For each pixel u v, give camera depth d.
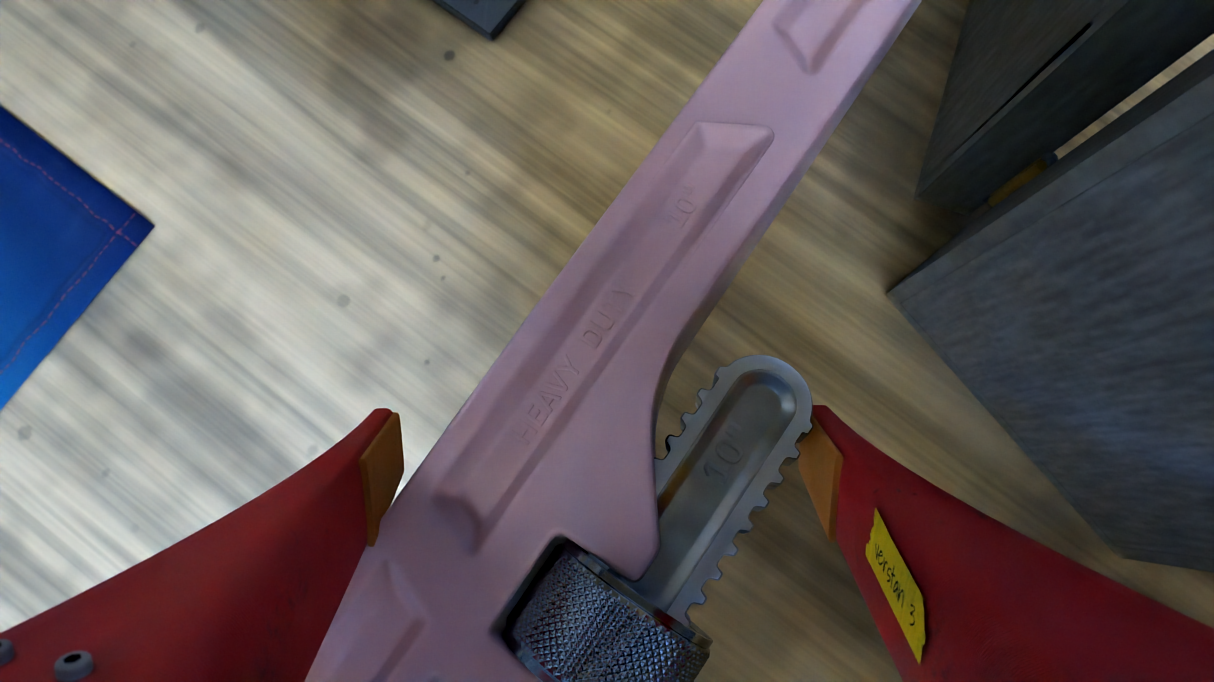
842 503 0.125
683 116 0.145
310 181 0.259
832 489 0.127
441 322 0.253
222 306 0.254
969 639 0.083
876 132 0.262
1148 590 0.240
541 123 0.262
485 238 0.257
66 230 0.256
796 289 0.254
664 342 0.135
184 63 0.266
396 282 0.255
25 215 0.257
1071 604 0.083
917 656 0.094
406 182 0.259
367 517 0.127
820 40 0.150
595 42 0.266
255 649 0.086
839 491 0.126
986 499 0.244
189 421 0.248
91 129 0.262
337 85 0.264
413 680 0.125
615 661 0.119
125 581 0.088
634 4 0.268
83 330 0.253
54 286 0.254
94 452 0.247
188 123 0.262
